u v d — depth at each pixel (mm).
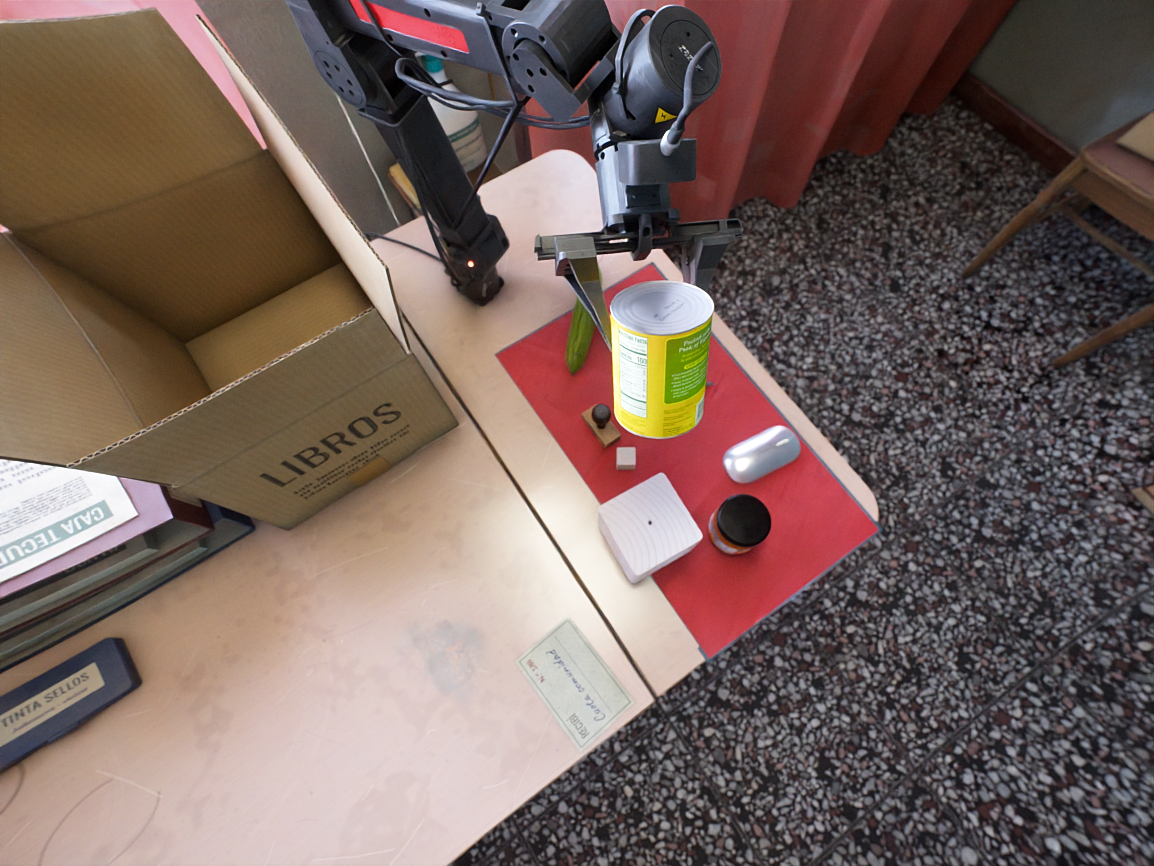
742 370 878
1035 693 1434
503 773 698
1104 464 1626
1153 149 1357
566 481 817
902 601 1498
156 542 707
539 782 696
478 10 434
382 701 723
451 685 728
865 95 1753
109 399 588
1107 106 1803
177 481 569
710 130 1382
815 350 1733
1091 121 1838
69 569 681
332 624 751
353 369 584
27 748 701
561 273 500
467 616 756
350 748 706
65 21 596
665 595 768
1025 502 1588
